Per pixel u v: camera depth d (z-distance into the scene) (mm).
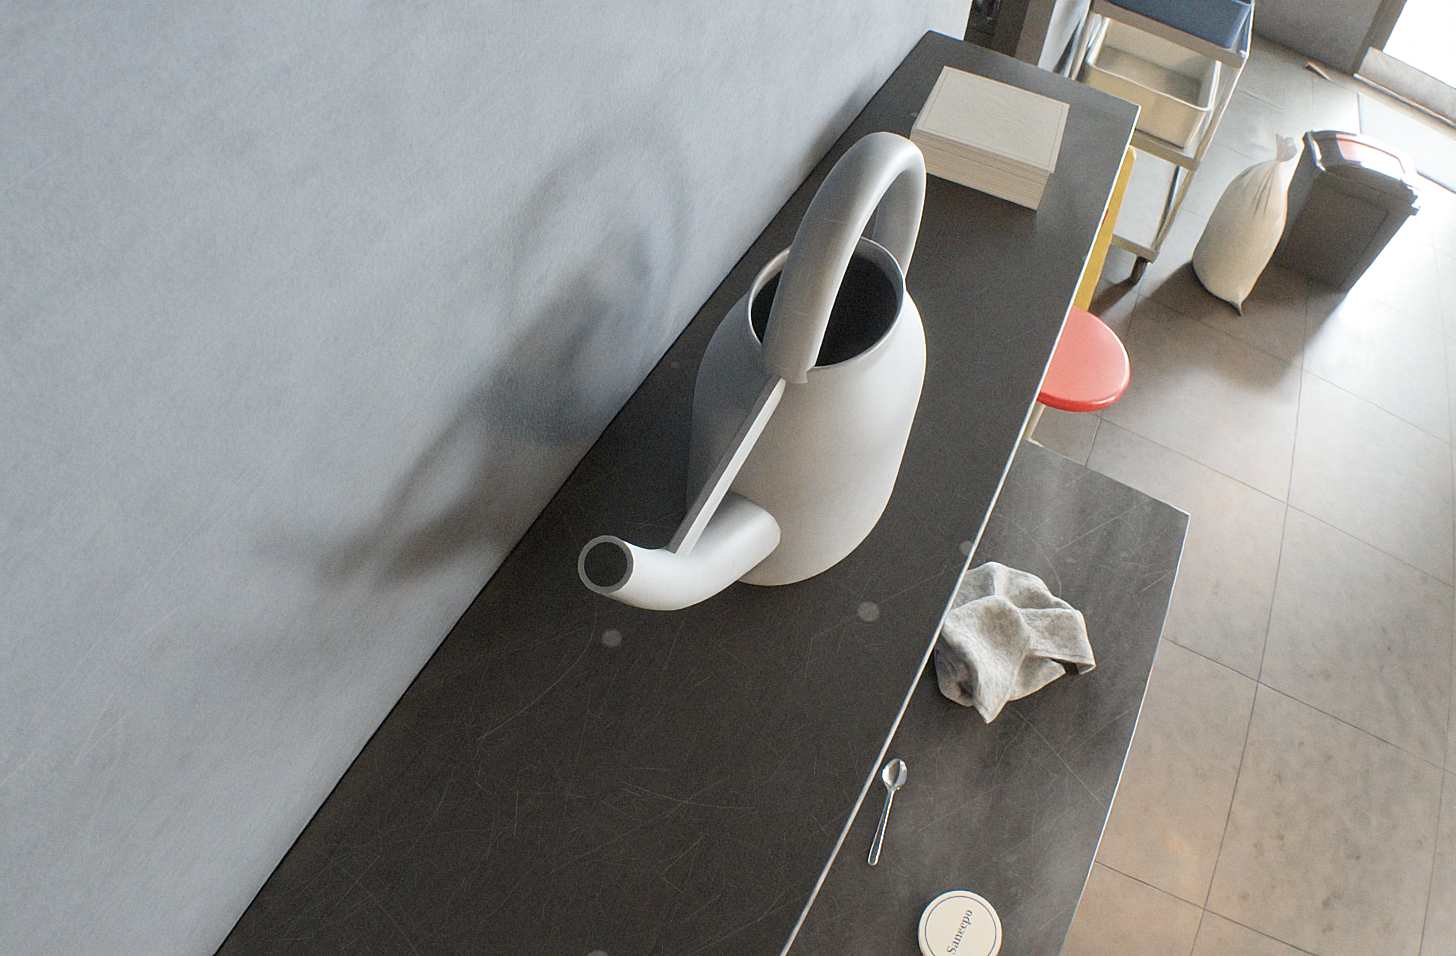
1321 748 1971
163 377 258
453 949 412
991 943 906
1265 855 1819
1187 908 1755
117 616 274
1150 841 1846
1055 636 1117
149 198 226
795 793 468
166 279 244
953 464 598
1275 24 4127
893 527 568
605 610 526
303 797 430
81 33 184
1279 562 2286
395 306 352
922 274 704
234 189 253
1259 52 4076
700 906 432
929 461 598
